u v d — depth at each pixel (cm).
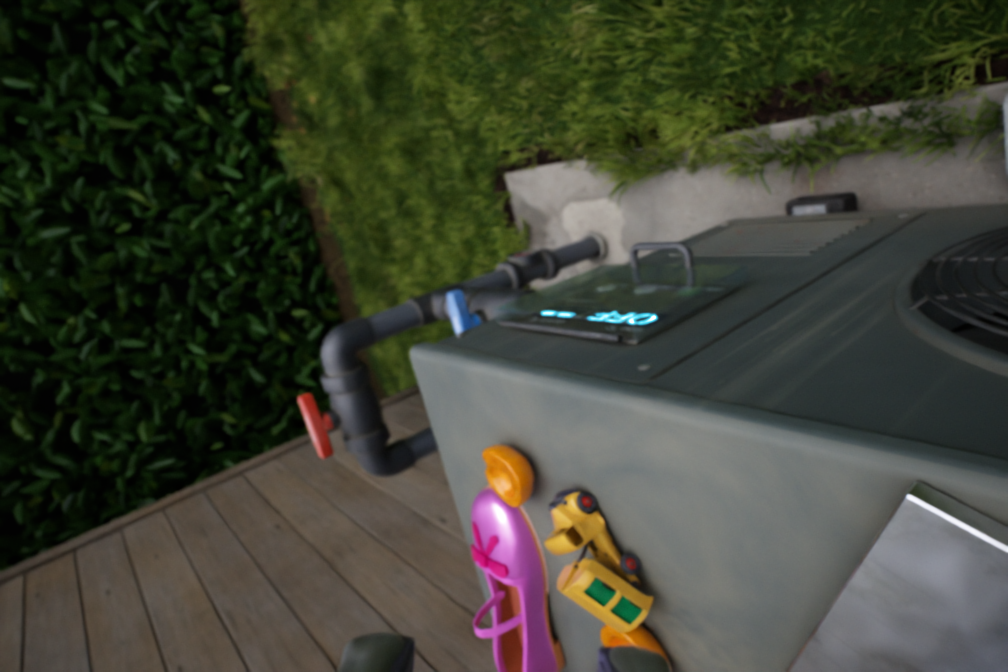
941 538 26.5
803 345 44.8
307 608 122.4
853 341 43.5
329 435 209.0
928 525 26.7
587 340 56.7
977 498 26.2
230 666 111.0
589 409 45.1
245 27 242.1
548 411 49.4
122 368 231.9
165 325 230.4
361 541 142.1
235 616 124.7
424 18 152.2
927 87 77.6
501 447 53.9
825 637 33.7
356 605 120.2
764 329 49.6
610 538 48.1
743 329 50.6
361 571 130.8
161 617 129.7
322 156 226.7
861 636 31.7
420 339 220.4
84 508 221.1
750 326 51.0
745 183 104.2
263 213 249.7
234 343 251.4
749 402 38.1
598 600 45.4
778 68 94.2
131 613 133.4
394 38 164.1
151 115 223.0
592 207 133.3
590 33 118.5
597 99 121.2
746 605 40.0
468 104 154.8
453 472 68.5
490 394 55.5
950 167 80.8
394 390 262.4
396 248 212.5
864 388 36.6
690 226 116.0
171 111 226.7
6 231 206.5
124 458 229.5
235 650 114.8
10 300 202.5
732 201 107.3
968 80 76.3
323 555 139.9
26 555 214.2
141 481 234.2
